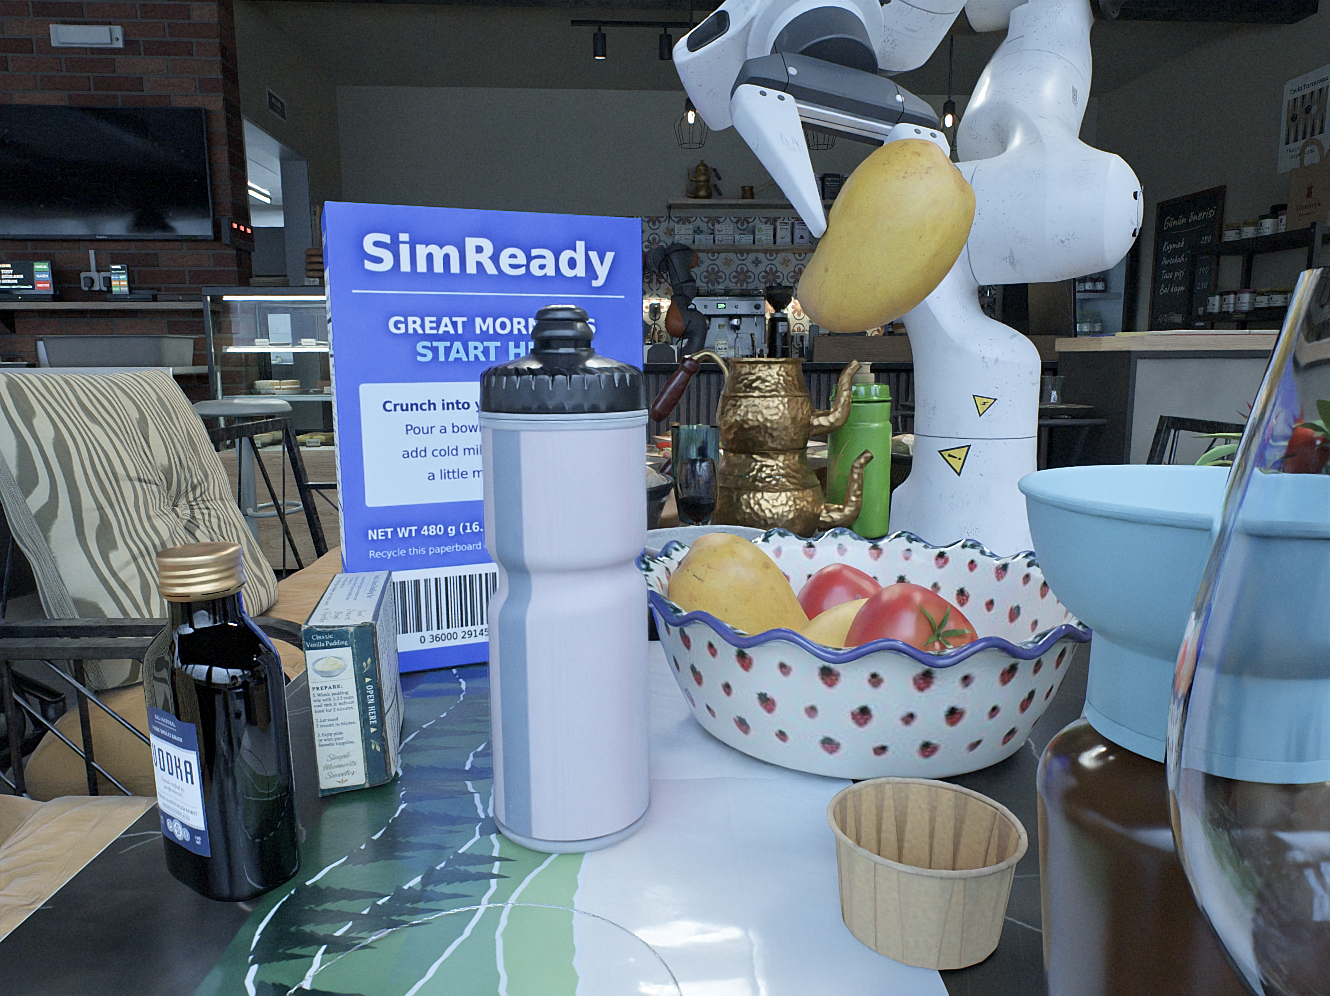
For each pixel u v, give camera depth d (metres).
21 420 1.232
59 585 1.257
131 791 1.224
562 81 5.872
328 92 5.752
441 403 0.610
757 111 0.505
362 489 0.598
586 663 0.381
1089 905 0.221
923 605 0.436
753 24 0.567
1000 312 6.485
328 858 0.396
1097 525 0.202
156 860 0.397
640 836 0.413
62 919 0.356
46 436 1.249
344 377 0.584
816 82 0.531
